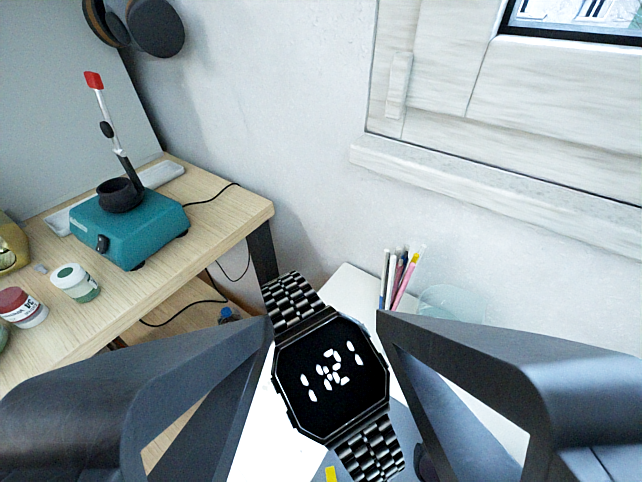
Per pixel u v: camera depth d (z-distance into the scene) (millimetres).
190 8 427
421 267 466
